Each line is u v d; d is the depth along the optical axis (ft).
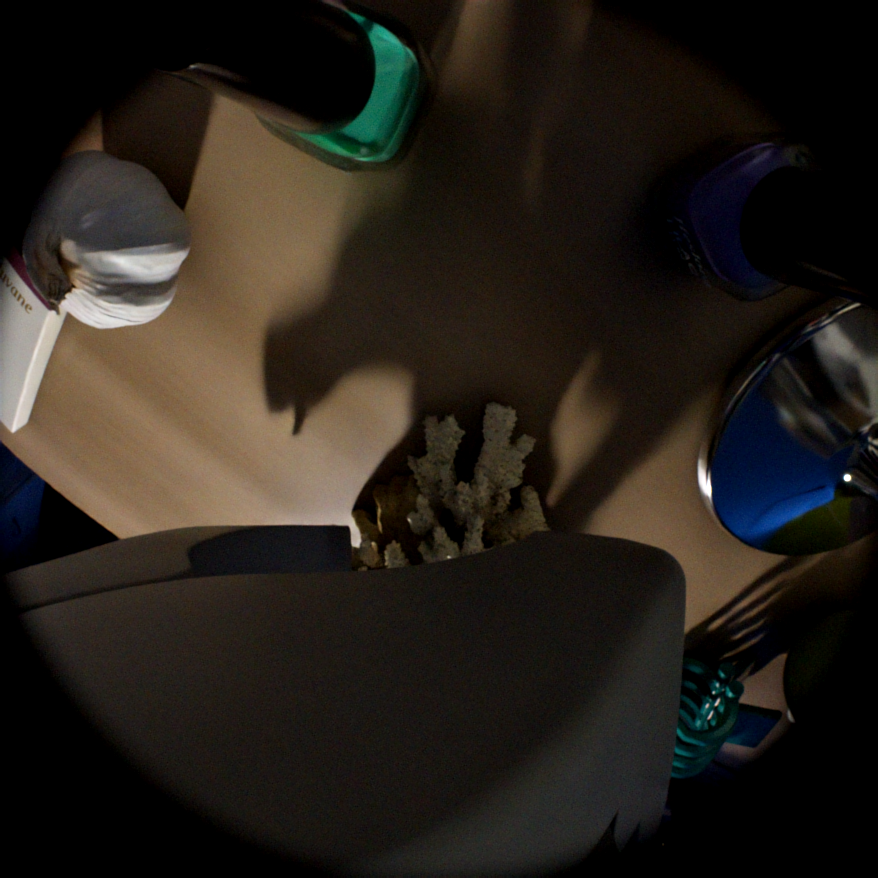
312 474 0.555
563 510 0.529
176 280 0.384
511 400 0.454
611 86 0.291
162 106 0.333
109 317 0.337
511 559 0.171
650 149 0.311
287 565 0.291
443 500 0.422
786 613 0.589
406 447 0.509
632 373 0.419
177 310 0.449
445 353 0.435
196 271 0.421
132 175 0.298
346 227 0.380
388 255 0.389
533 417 0.462
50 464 0.638
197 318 0.451
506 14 0.273
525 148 0.326
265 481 0.575
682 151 0.308
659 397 0.428
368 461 0.529
